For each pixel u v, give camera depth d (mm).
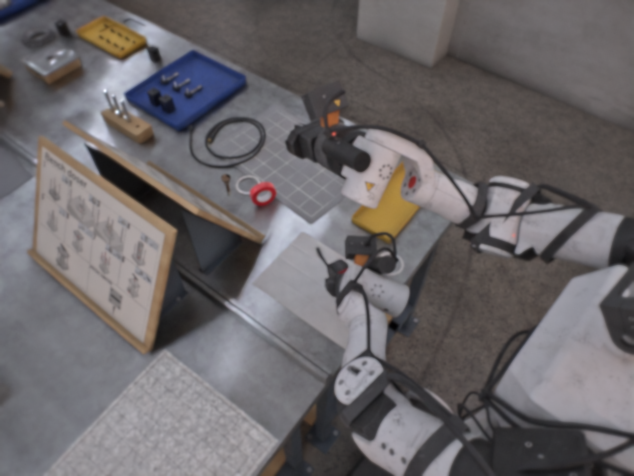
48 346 1136
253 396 1073
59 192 1142
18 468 979
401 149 767
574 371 559
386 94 3054
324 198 1413
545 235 799
